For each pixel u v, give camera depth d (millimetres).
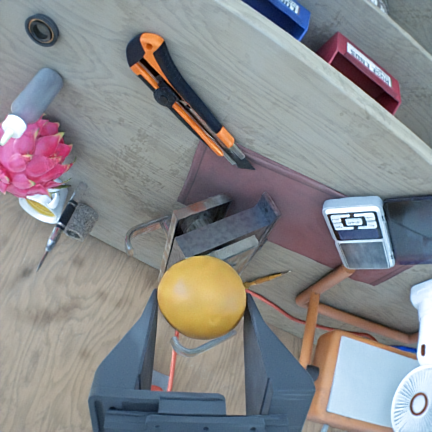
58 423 585
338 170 387
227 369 758
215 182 461
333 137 354
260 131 376
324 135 355
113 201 577
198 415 165
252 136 385
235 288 225
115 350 192
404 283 528
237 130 384
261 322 223
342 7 579
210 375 737
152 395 170
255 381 209
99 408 172
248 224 441
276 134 373
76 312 664
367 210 396
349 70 667
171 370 581
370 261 463
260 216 450
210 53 317
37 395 586
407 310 594
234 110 363
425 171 350
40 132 419
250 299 241
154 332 230
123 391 170
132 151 462
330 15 597
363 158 363
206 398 172
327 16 600
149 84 348
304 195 432
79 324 659
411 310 590
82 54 355
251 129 377
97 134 454
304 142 370
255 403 206
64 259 685
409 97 674
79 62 365
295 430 192
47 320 636
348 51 598
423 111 688
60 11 318
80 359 639
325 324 737
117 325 690
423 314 490
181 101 364
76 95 407
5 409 554
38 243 672
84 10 312
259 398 199
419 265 480
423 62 608
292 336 853
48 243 506
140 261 751
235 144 392
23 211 676
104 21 317
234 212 502
